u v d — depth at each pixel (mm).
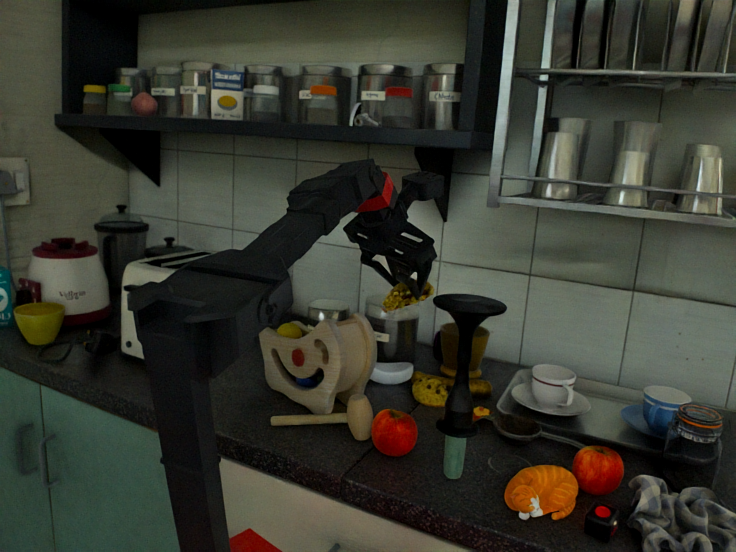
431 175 802
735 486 813
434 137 1014
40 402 1126
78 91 1495
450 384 1084
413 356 1215
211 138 1566
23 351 1148
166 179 1665
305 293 1498
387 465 828
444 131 1004
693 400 1109
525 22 1158
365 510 800
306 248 570
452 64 1093
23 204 1458
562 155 915
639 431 942
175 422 447
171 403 442
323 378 979
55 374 1065
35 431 1151
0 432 1220
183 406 437
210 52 1533
